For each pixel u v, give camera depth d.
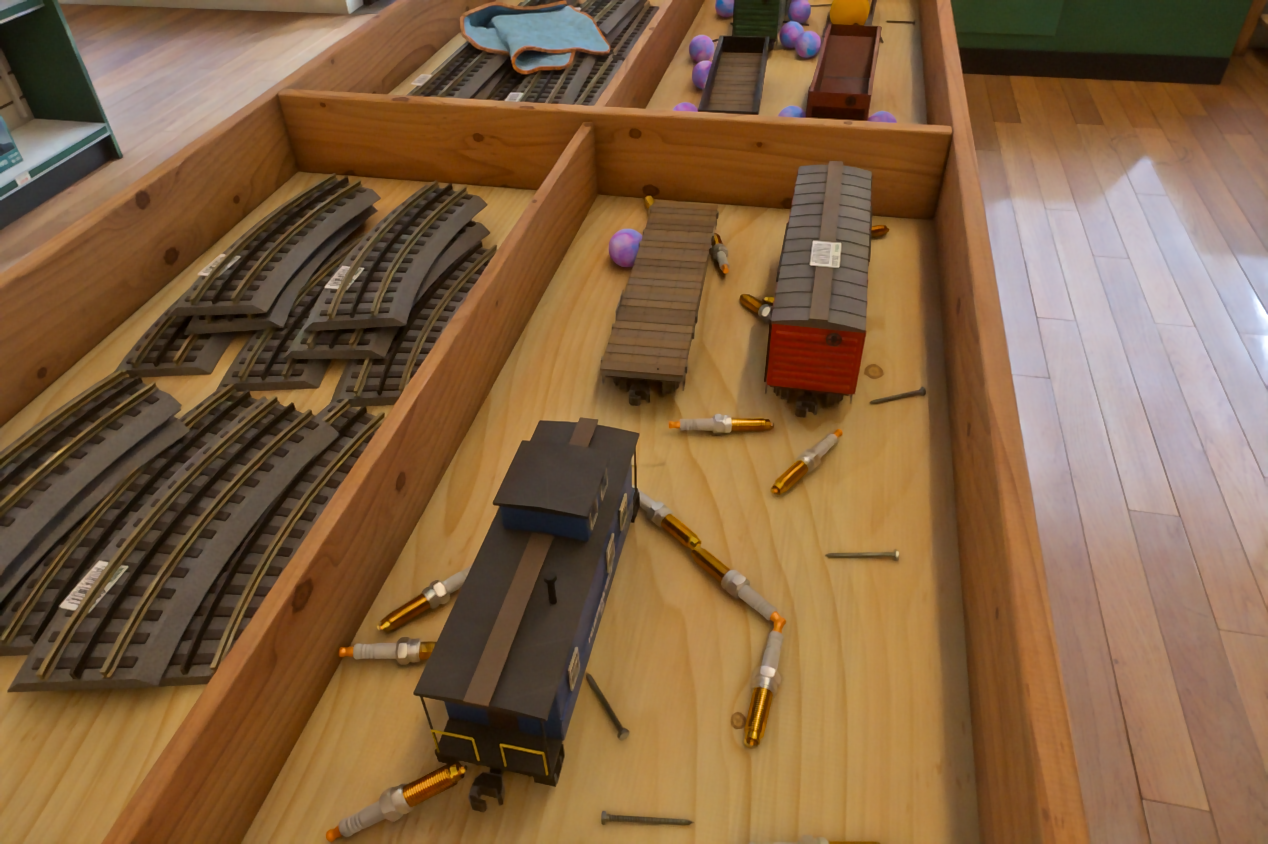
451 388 0.618
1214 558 1.452
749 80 1.096
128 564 0.540
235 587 0.541
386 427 0.541
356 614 0.520
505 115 0.917
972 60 3.136
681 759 0.457
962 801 0.435
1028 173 2.547
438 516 0.595
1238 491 1.564
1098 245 2.226
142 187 0.793
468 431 0.661
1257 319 1.961
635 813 0.436
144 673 0.484
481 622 0.427
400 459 0.552
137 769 0.463
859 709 0.475
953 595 0.531
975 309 0.603
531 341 0.748
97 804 0.449
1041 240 2.254
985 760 0.426
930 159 0.845
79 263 0.734
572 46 1.213
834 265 0.646
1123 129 2.757
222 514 0.570
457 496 0.609
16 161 2.537
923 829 0.425
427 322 0.746
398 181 0.995
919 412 0.660
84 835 0.437
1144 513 1.532
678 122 0.879
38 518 0.558
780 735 0.465
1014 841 0.365
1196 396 1.766
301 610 0.458
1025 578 0.424
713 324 0.758
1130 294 2.052
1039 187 2.479
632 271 0.757
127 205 0.777
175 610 0.516
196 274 0.852
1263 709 1.243
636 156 0.913
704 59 1.247
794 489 0.603
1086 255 2.191
